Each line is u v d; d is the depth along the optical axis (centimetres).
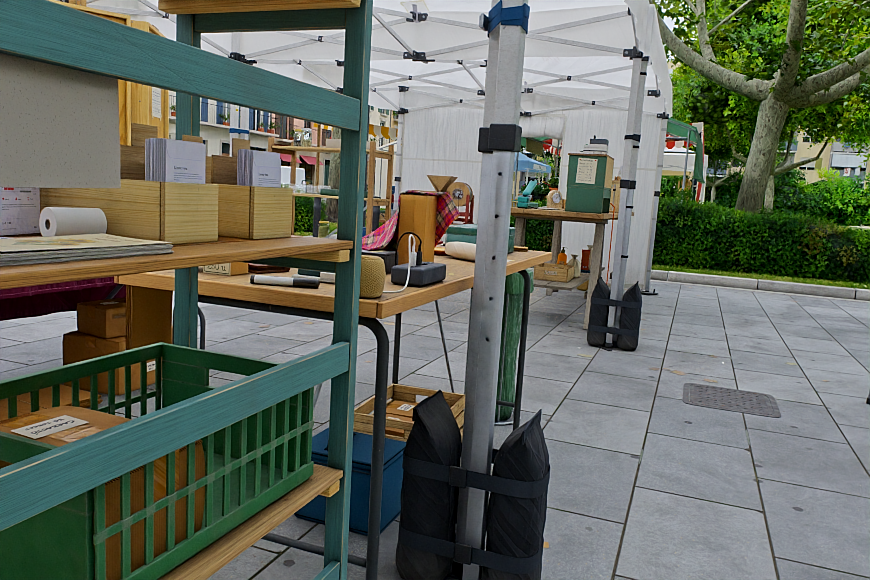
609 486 229.2
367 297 124.3
